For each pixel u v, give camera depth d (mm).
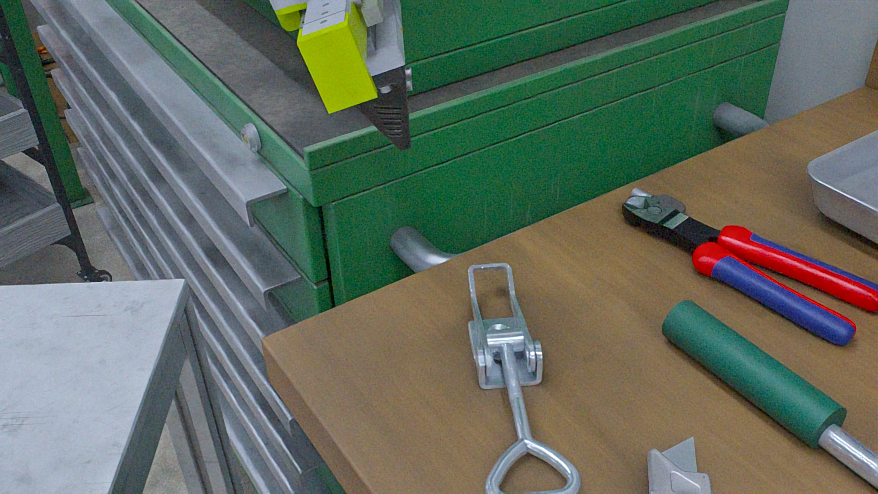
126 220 1300
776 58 820
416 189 642
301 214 627
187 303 729
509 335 487
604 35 745
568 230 604
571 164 728
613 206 627
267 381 798
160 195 932
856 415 456
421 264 623
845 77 823
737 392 472
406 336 517
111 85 991
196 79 750
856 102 752
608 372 487
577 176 740
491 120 650
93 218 2308
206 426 783
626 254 579
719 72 781
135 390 621
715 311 528
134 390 621
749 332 512
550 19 700
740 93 815
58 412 606
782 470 428
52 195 1910
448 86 673
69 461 569
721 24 748
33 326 683
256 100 662
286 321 753
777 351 498
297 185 611
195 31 784
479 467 434
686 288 547
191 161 840
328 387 484
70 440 584
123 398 615
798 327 514
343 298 657
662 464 416
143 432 617
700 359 479
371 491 425
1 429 594
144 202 1061
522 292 549
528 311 533
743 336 509
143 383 627
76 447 579
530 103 664
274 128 624
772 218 609
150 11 830
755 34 783
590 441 446
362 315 534
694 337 479
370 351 507
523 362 491
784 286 523
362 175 606
